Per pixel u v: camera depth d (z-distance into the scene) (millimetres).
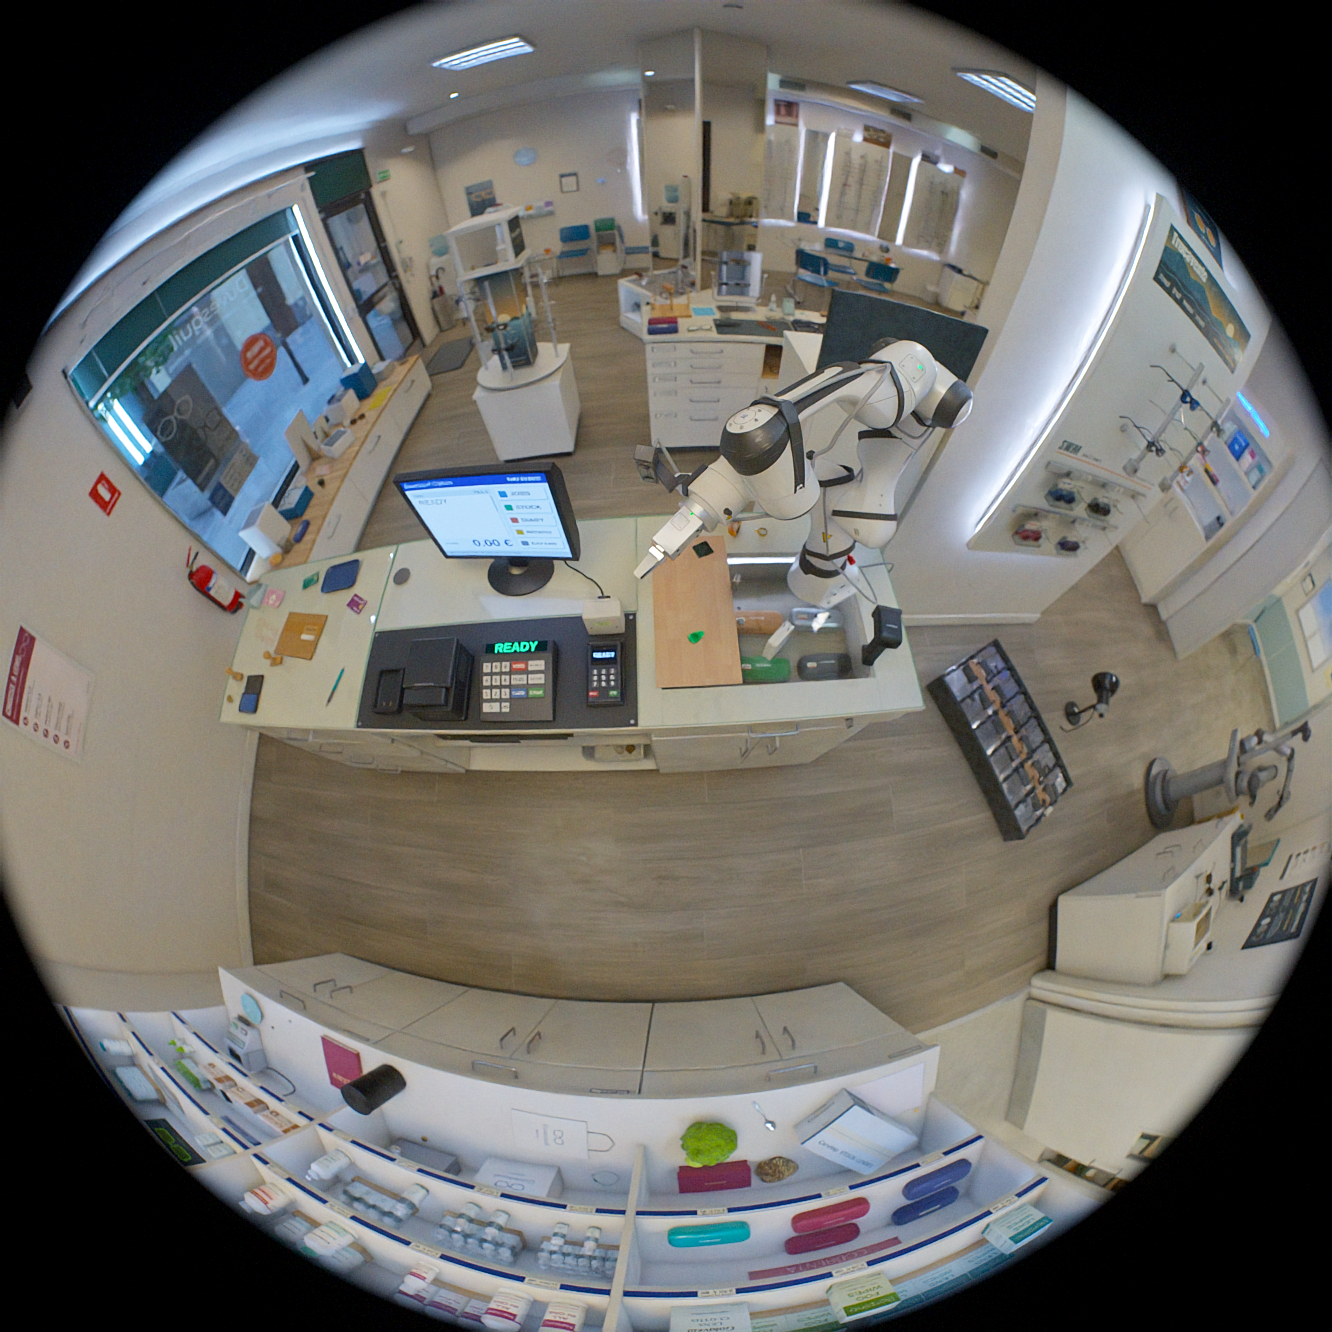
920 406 611
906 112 1363
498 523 999
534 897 1693
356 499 2394
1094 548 1293
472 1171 516
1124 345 456
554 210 3508
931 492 1258
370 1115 532
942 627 2159
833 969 1516
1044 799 1596
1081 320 516
